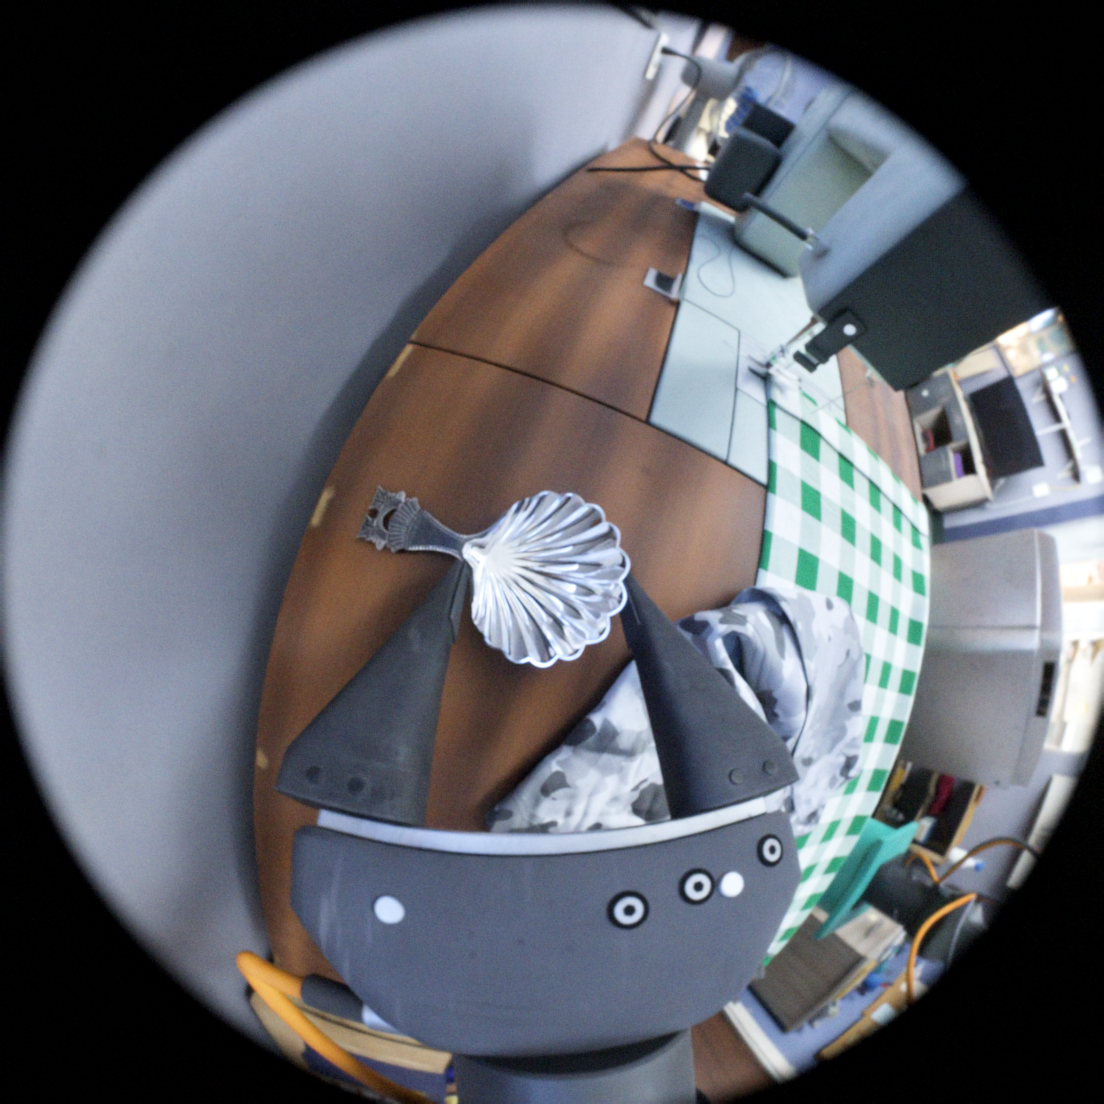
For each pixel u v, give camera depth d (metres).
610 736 0.130
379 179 0.076
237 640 0.133
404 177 0.087
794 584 0.168
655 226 0.192
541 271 0.164
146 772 0.055
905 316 0.066
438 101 0.051
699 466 0.165
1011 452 0.591
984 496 0.879
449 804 0.128
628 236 0.183
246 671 0.144
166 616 0.078
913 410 1.319
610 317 0.167
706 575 0.159
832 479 0.185
